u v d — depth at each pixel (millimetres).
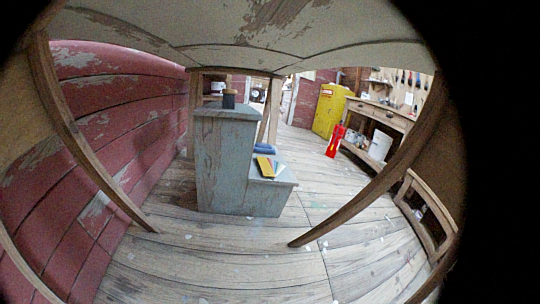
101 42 186
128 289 321
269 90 983
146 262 424
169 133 922
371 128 1262
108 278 328
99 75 255
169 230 560
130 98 446
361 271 340
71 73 148
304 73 1921
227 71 842
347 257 422
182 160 1071
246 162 485
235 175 520
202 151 474
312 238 403
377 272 297
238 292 368
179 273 412
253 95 7421
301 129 2514
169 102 823
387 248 378
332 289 322
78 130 151
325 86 1835
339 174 1071
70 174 239
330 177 1007
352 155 1671
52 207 174
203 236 553
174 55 482
